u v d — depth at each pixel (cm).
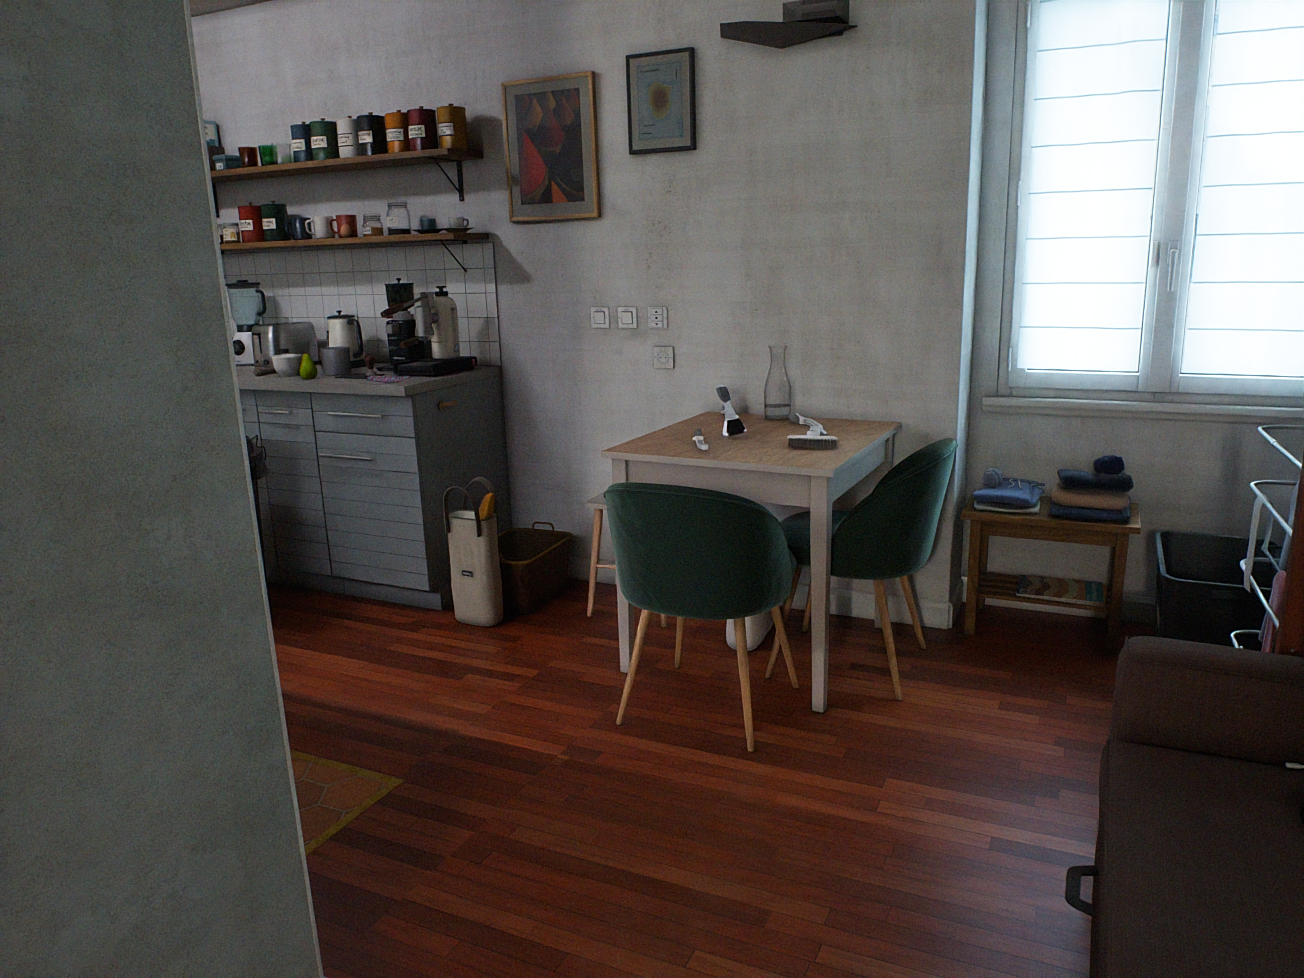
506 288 382.8
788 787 240.4
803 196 323.6
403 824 229.0
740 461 270.1
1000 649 318.6
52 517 114.8
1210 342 303.4
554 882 206.2
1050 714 273.3
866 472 301.4
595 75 345.0
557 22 346.4
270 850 151.3
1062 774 242.1
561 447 389.7
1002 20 311.3
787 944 185.5
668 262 350.4
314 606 377.1
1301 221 284.6
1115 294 310.7
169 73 124.1
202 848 139.0
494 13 356.2
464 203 381.7
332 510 373.1
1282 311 292.7
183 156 127.1
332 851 219.0
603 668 313.3
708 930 190.1
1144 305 314.7
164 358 127.1
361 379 361.4
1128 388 320.4
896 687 284.5
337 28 387.8
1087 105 302.9
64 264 113.6
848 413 335.0
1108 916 129.6
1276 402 304.5
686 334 354.1
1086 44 299.0
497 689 300.1
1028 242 319.9
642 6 331.5
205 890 140.1
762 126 323.8
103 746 123.3
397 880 208.1
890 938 186.2
